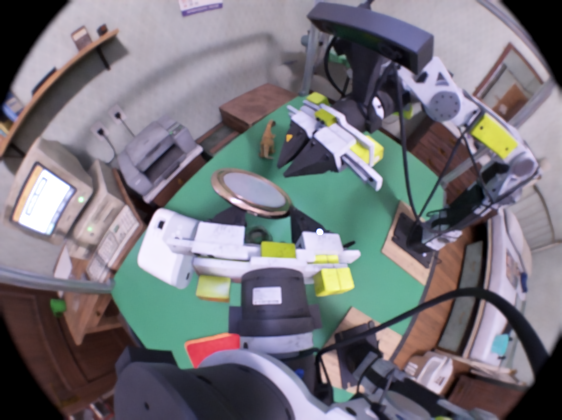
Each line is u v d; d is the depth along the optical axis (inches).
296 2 27.22
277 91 41.18
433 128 36.90
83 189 12.42
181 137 26.22
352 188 21.08
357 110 6.38
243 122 35.86
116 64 12.41
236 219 6.27
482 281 37.71
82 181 11.99
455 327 31.67
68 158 10.06
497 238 32.11
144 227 20.70
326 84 68.08
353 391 10.82
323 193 20.52
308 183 20.97
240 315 4.04
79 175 11.62
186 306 14.49
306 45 34.17
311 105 7.94
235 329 3.72
